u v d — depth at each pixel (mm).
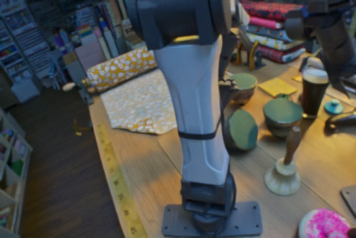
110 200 1489
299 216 341
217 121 248
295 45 811
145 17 172
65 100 3191
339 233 268
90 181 1683
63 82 3977
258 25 836
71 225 1360
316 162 421
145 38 184
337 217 285
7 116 2322
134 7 170
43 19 6350
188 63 188
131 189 484
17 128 2467
